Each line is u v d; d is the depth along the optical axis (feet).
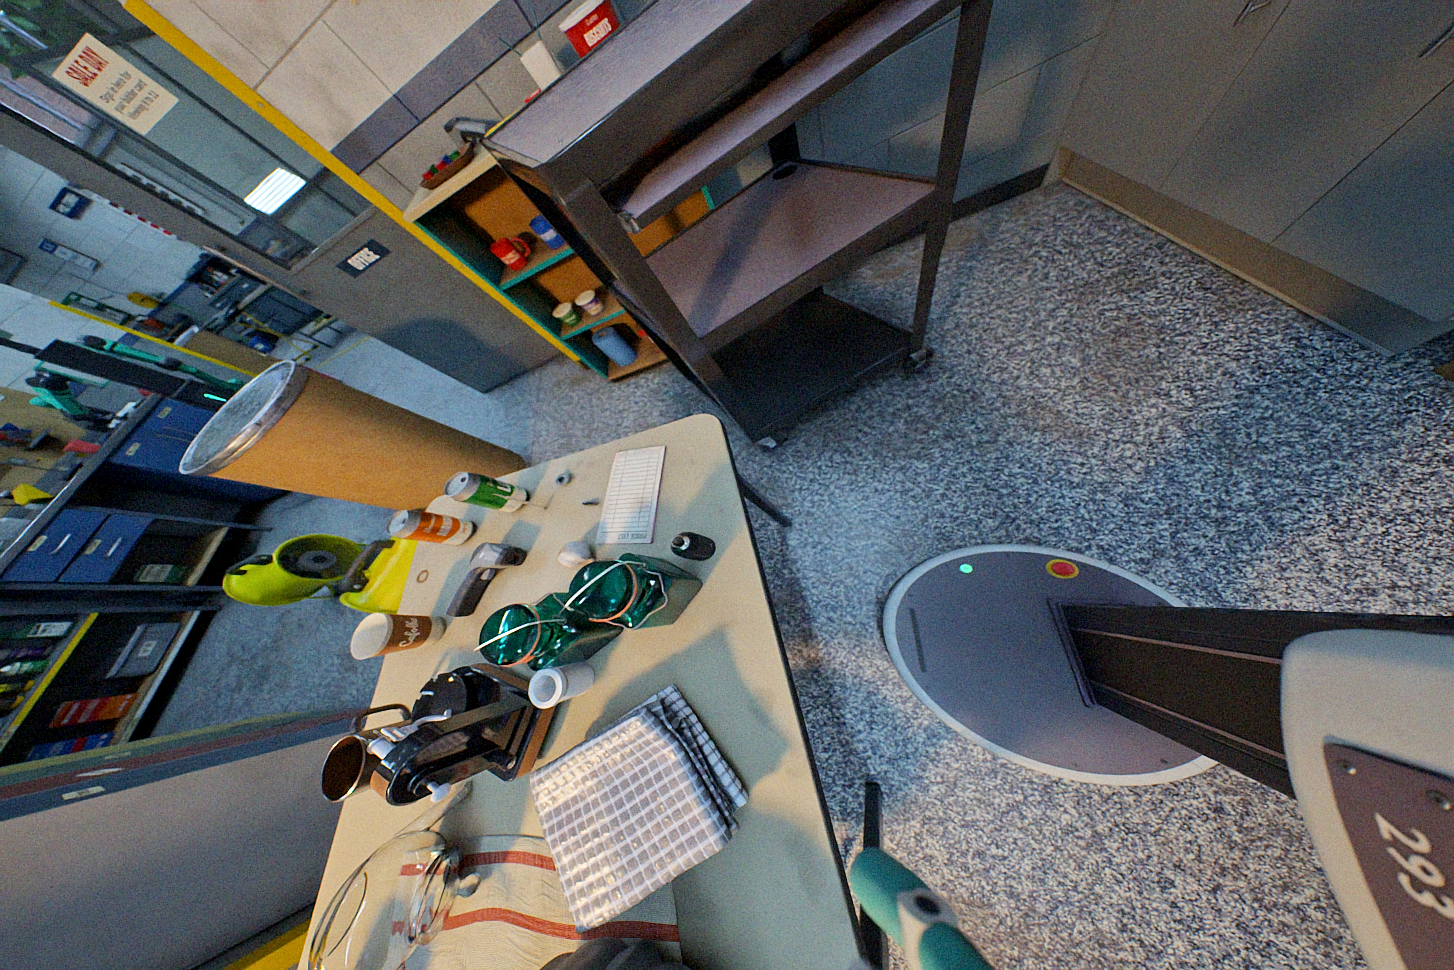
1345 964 1.772
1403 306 2.384
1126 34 3.173
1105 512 2.899
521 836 1.294
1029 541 3.009
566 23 2.581
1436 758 0.300
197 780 2.575
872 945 1.456
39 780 2.889
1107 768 1.846
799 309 4.415
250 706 6.273
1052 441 3.268
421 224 3.550
